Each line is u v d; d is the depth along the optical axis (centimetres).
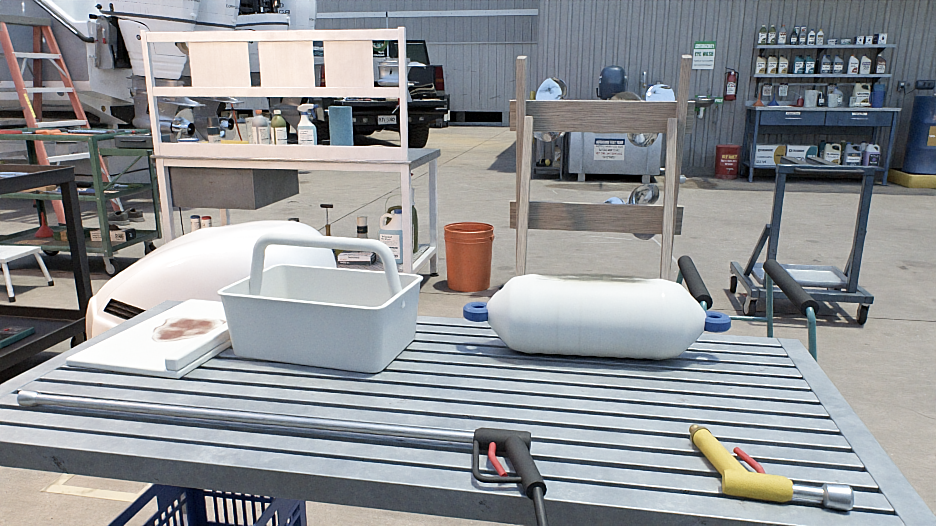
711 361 119.9
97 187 416.8
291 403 104.9
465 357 120.5
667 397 105.4
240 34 359.2
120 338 125.3
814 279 373.1
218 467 87.0
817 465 87.6
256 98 2005.0
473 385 109.5
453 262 406.8
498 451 89.7
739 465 81.9
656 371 114.8
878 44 822.8
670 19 883.6
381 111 1084.7
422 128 1210.6
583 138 844.0
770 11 859.9
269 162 376.1
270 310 114.7
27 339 288.3
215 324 132.5
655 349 114.5
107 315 237.5
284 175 424.0
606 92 823.4
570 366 116.8
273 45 360.0
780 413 101.0
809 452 89.8
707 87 895.8
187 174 392.1
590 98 924.4
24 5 615.9
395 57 1306.0
